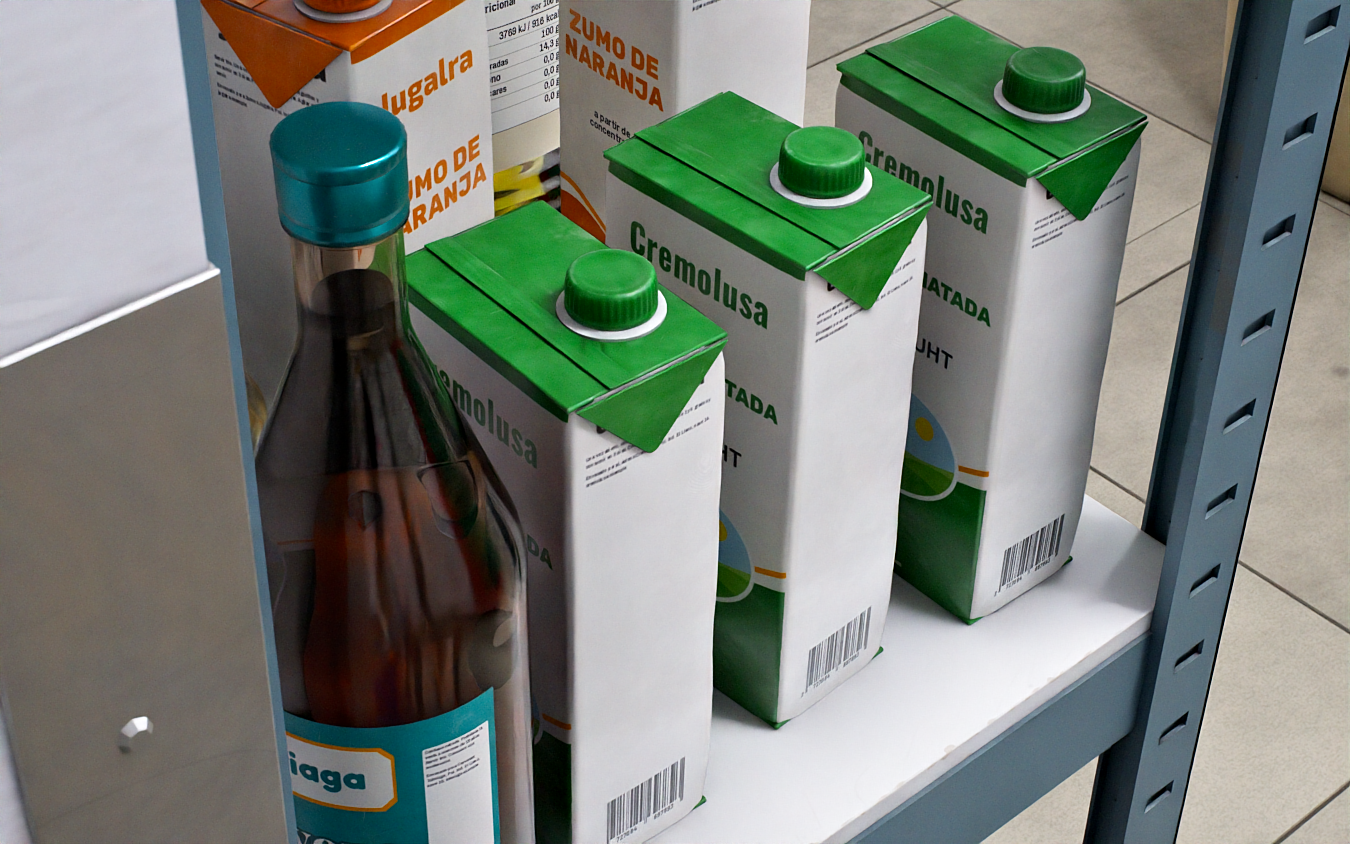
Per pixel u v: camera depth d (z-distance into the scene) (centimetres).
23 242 32.2
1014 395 78.7
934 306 78.8
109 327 33.7
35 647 35.7
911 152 76.7
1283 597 221.3
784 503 74.3
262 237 79.6
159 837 39.8
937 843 82.1
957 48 79.2
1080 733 86.1
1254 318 78.3
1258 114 72.7
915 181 77.1
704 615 72.0
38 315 33.0
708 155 73.3
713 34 83.7
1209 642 88.9
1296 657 214.8
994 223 75.0
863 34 306.4
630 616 69.3
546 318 66.1
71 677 36.6
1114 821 92.5
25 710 36.2
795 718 80.9
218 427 36.2
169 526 36.5
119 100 32.1
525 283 67.6
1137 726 89.0
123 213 33.1
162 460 35.7
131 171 32.9
